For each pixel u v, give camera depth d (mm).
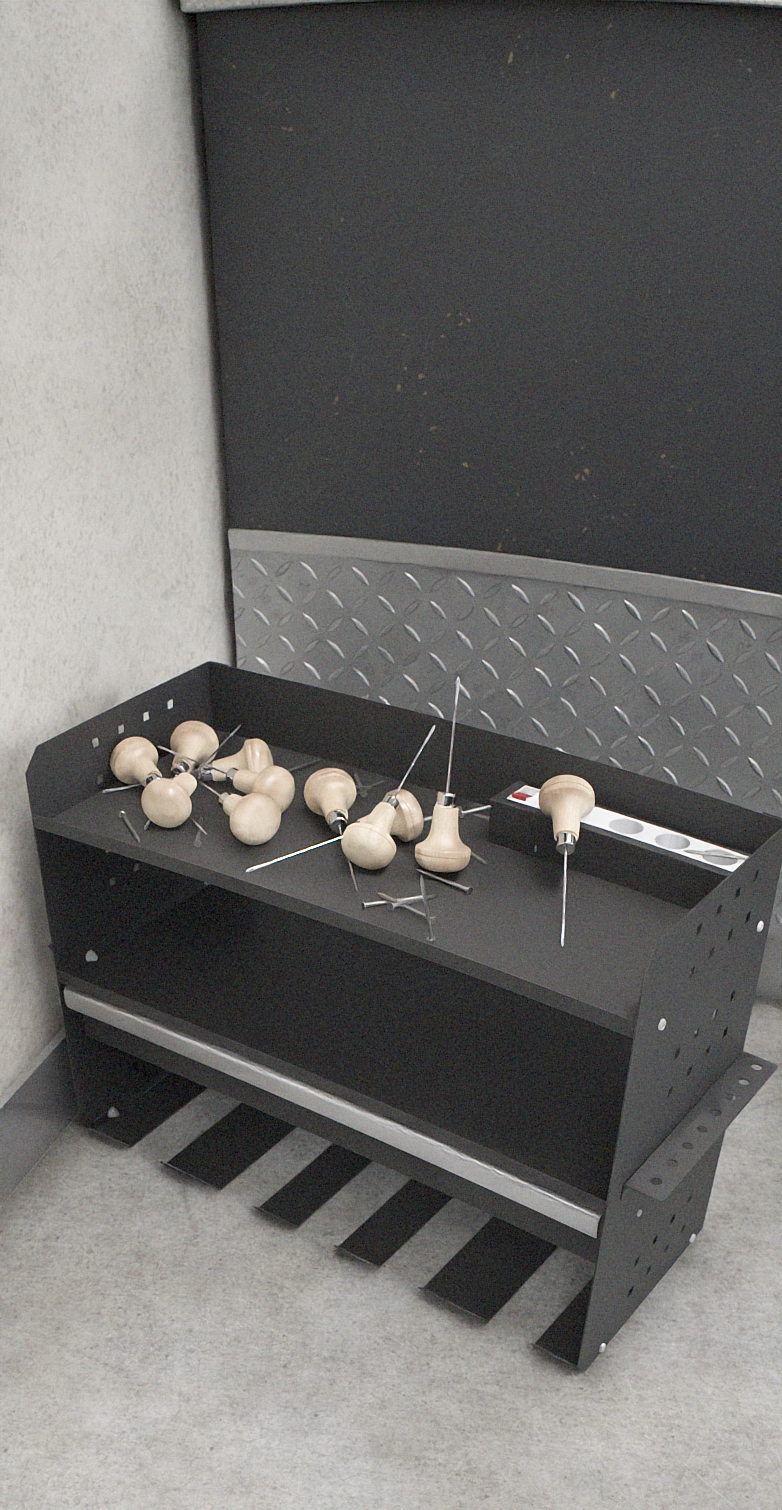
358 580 1241
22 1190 1300
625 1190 980
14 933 1180
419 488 1150
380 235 988
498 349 1027
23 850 1150
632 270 933
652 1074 917
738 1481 1035
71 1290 1211
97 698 1172
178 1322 1178
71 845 1136
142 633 1201
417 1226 1231
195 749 1119
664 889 960
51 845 1119
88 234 917
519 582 1178
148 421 1086
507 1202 1057
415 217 966
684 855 940
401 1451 1076
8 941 1176
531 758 1015
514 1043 1107
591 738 1263
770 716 1168
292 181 978
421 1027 1128
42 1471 1088
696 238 894
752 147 824
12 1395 1140
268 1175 1289
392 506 1173
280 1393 1121
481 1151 1014
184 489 1177
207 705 1174
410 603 1237
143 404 1070
